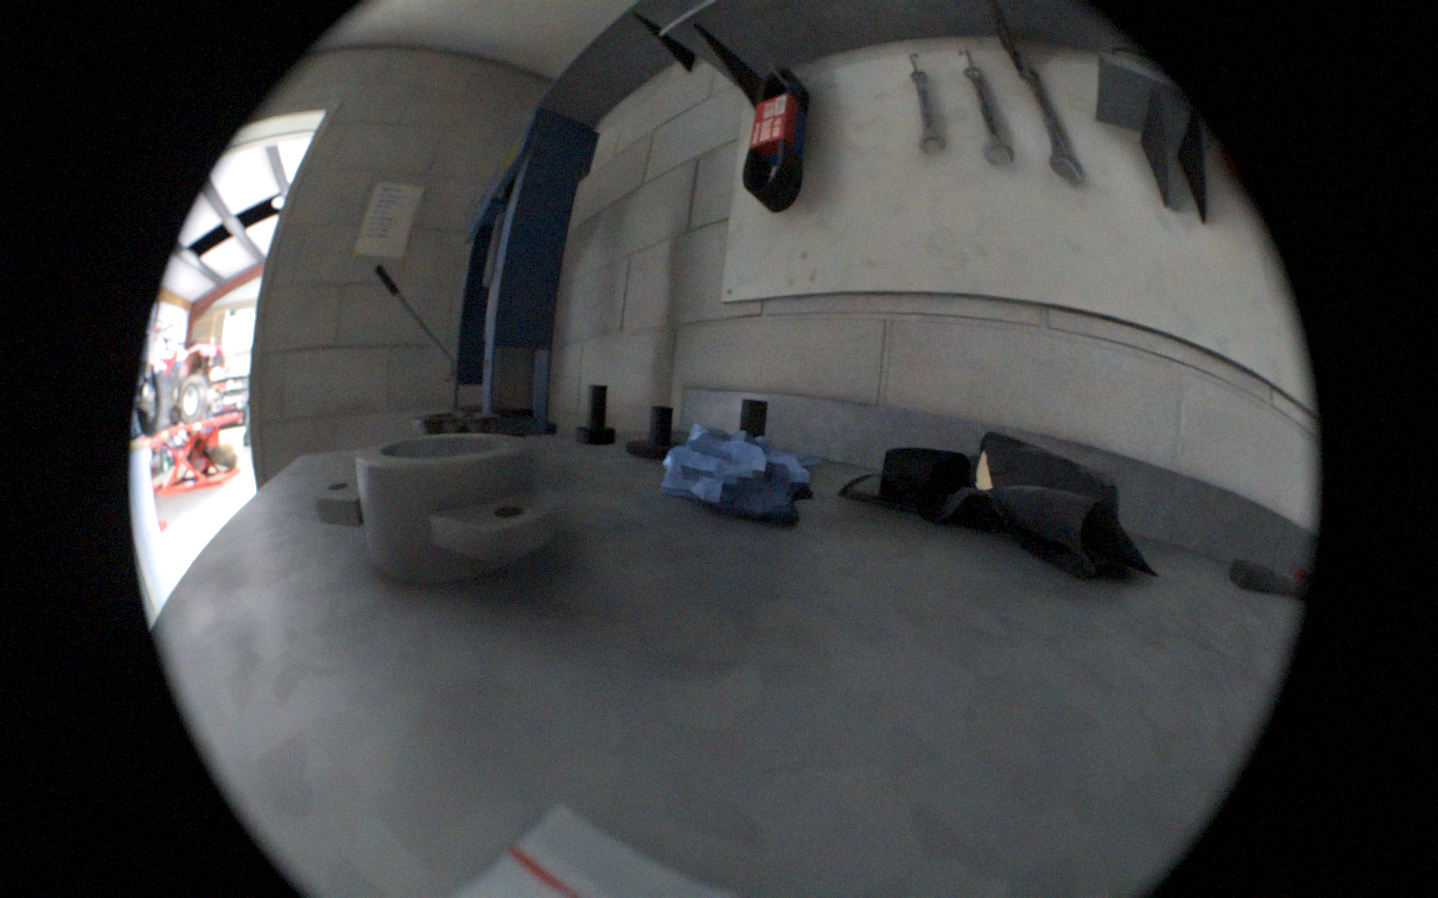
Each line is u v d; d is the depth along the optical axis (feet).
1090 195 0.645
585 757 0.182
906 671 0.292
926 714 0.233
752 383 2.020
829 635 0.355
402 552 0.309
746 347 2.019
